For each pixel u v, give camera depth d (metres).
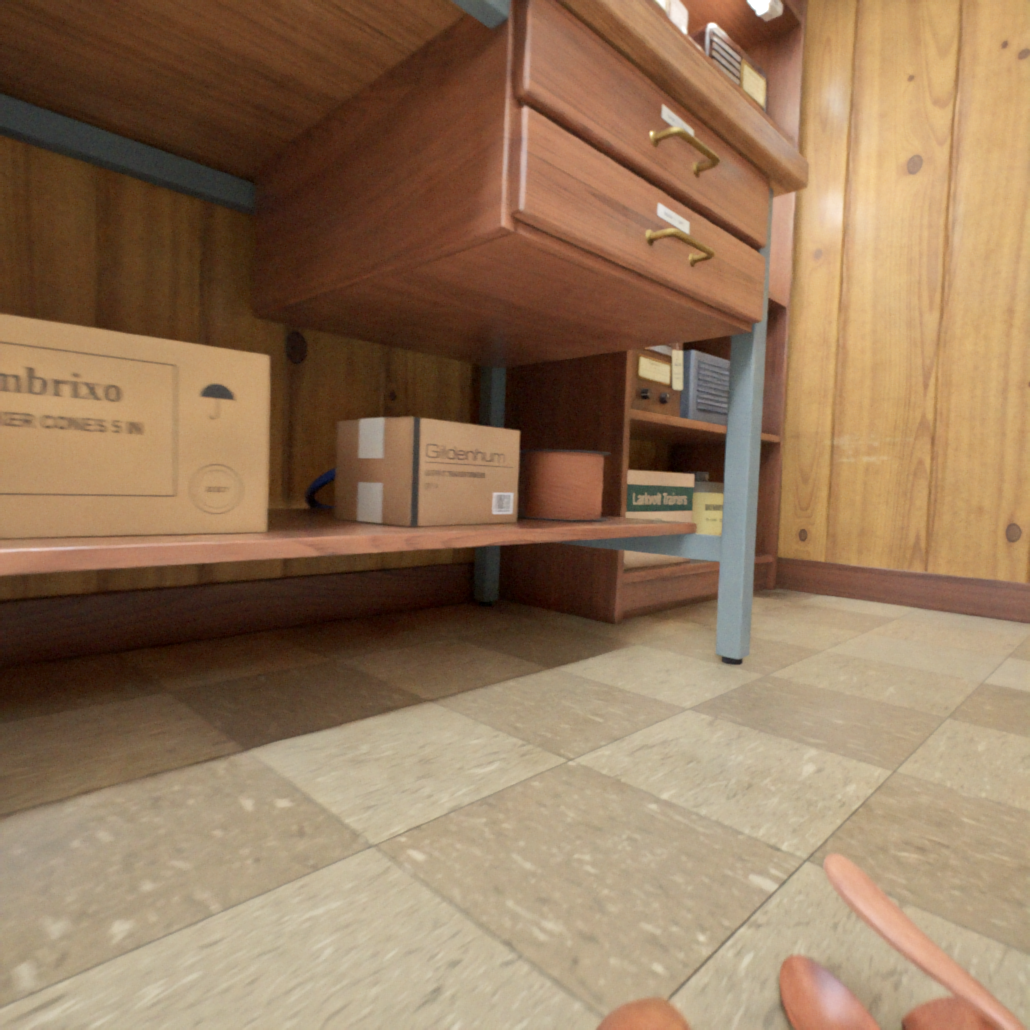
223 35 0.691
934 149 1.576
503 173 0.610
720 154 0.851
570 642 1.130
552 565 1.402
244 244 1.086
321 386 1.199
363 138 0.778
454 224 0.660
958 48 1.543
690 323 0.944
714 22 1.744
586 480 1.015
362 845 0.484
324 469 1.213
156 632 1.009
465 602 1.463
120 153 0.887
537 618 1.322
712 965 0.374
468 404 1.455
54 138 0.834
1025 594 1.448
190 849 0.472
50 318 0.904
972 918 0.424
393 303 0.892
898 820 0.549
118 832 0.490
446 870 0.457
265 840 0.486
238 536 0.580
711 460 1.937
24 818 0.505
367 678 0.888
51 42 0.712
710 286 0.852
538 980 0.359
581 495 1.013
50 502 0.512
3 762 0.599
